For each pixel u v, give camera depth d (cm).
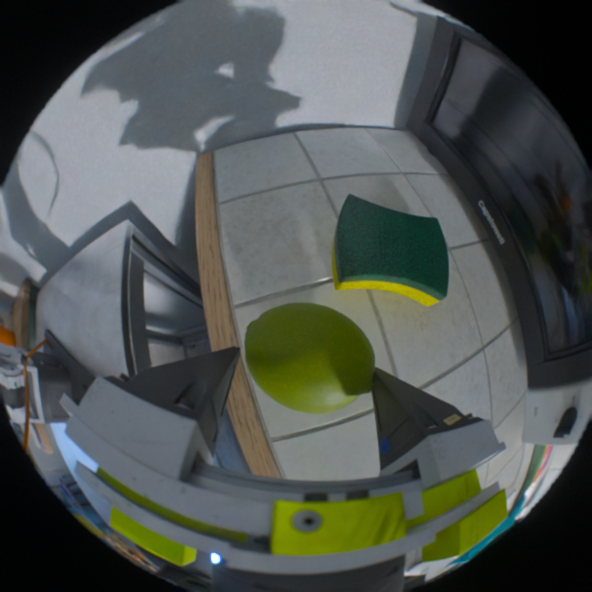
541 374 8.7
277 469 12.1
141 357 19.2
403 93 16.8
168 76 9.0
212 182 19.1
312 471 12.0
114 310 17.3
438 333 14.9
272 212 17.8
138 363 18.2
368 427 13.0
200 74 10.7
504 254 13.6
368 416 13.2
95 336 16.3
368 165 19.9
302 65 12.8
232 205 18.1
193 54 7.6
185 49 6.4
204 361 8.9
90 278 18.4
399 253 13.6
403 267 13.3
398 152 21.0
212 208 18.0
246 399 13.6
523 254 11.2
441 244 14.0
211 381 7.5
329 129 22.0
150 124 13.8
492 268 16.7
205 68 10.2
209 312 15.3
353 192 18.6
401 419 7.4
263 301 15.6
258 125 20.4
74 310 17.1
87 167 12.8
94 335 16.4
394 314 15.3
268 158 20.0
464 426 5.7
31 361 7.0
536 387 9.4
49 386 8.8
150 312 63.6
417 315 15.3
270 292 15.8
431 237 14.1
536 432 6.7
